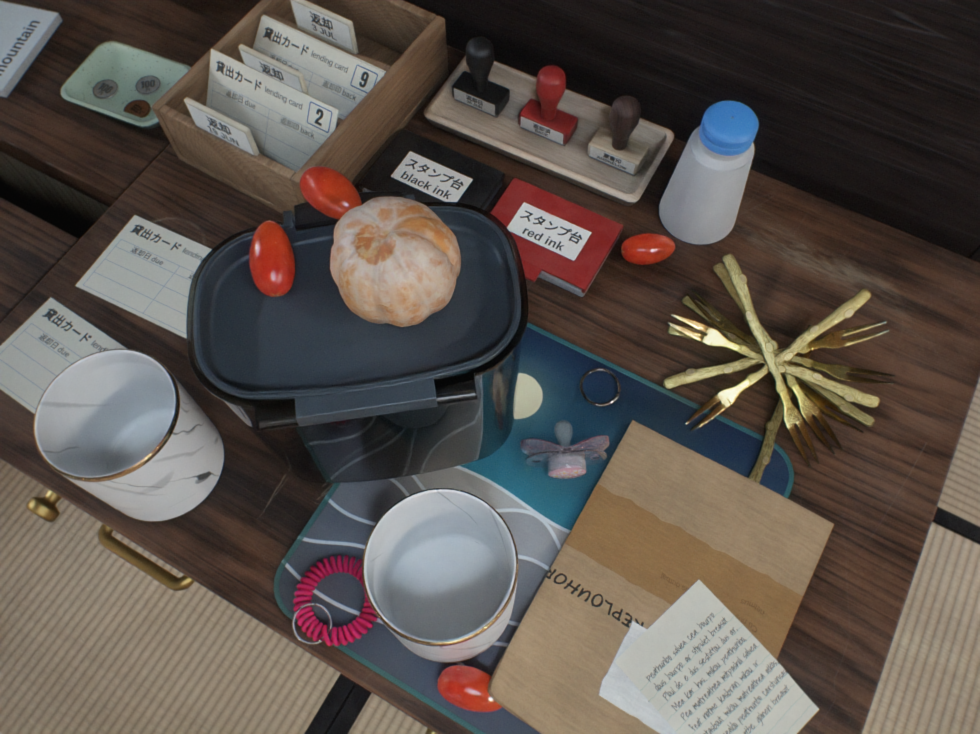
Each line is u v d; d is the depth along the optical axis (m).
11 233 0.649
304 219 0.450
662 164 0.675
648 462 0.553
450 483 0.552
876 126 0.603
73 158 0.682
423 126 0.695
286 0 0.691
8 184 0.890
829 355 0.596
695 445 0.563
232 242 0.444
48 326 0.609
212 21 0.752
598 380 0.585
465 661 0.501
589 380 0.585
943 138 0.583
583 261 0.615
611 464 0.552
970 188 0.606
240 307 0.441
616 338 0.603
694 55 0.635
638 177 0.658
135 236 0.645
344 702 1.195
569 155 0.672
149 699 1.192
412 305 0.399
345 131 0.614
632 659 0.496
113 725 1.177
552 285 0.624
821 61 0.583
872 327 0.606
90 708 1.188
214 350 0.430
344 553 0.531
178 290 0.623
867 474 0.556
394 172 0.653
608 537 0.530
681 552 0.525
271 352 0.429
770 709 0.486
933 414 0.575
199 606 1.251
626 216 0.652
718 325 0.601
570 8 0.659
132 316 0.614
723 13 0.591
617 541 0.529
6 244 0.644
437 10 0.738
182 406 0.485
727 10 0.588
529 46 0.716
